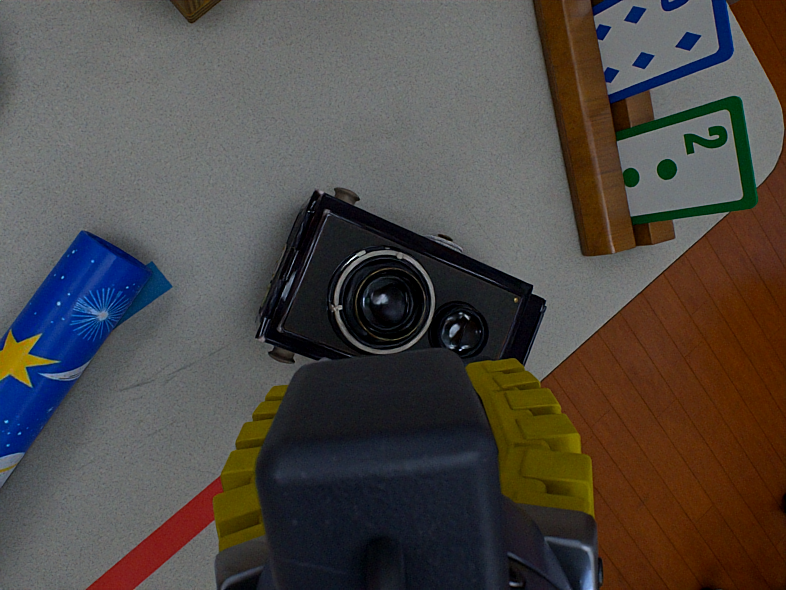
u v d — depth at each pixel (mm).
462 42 341
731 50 279
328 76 322
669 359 1285
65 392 271
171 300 306
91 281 259
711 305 1307
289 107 317
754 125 398
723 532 1345
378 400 55
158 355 306
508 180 353
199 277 309
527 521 77
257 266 317
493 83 347
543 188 359
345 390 59
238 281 315
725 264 1312
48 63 287
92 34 291
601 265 372
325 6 320
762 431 1361
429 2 335
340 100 324
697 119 301
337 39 323
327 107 323
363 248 251
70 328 258
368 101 329
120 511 305
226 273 313
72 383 273
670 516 1304
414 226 339
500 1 346
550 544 77
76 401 297
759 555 1375
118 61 295
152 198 302
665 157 322
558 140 360
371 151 330
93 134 293
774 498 1379
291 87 317
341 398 57
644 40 316
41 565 296
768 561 1383
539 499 89
